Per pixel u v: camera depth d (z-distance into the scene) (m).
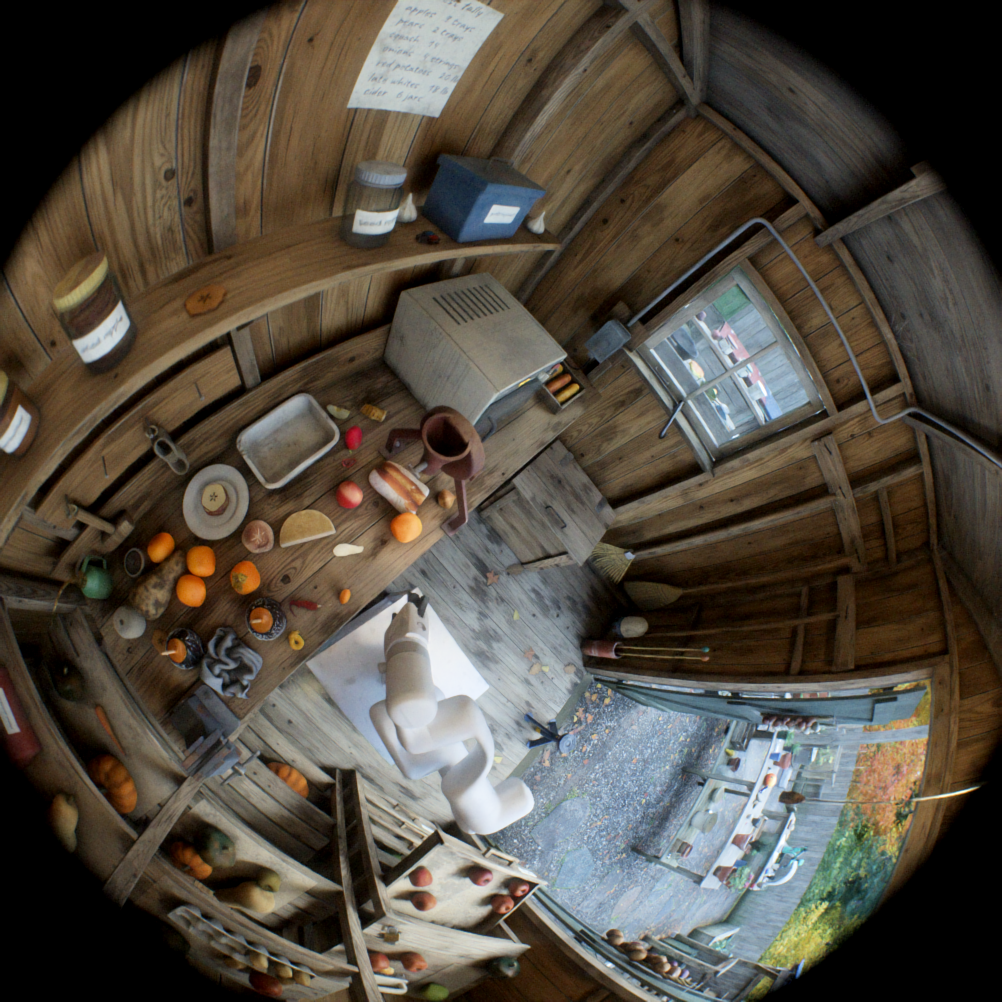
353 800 0.992
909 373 0.391
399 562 0.776
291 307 0.531
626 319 1.051
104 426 0.288
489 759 0.416
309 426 0.751
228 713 0.465
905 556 0.620
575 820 1.548
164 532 0.506
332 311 0.645
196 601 0.487
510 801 0.444
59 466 0.206
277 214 0.307
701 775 1.864
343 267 0.334
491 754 0.420
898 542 0.654
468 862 0.632
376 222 0.319
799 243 0.485
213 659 0.485
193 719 0.381
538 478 1.506
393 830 0.881
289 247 0.303
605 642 1.797
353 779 1.097
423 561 1.674
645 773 1.903
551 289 1.217
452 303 0.719
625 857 1.581
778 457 0.981
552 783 1.593
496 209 0.415
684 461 1.317
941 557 0.416
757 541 1.244
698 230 0.695
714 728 2.415
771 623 1.048
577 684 1.869
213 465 0.594
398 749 0.529
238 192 0.215
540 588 1.945
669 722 2.152
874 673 0.497
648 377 1.132
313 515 0.684
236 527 0.595
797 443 0.891
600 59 0.197
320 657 0.768
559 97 0.282
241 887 0.227
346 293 0.625
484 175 0.342
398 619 0.570
